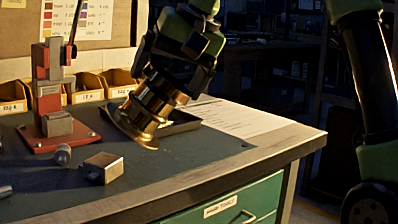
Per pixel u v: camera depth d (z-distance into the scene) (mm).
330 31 341
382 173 278
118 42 1305
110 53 1252
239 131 828
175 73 5566
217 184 603
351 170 2156
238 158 681
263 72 4643
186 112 868
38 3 1055
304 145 782
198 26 468
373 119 296
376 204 276
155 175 586
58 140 666
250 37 4056
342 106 2065
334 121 2223
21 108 863
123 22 1299
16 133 710
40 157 609
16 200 455
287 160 745
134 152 672
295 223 2021
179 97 521
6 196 460
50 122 669
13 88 968
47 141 655
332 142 2250
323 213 2124
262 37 3870
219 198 685
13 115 825
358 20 298
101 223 457
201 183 577
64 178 544
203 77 548
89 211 466
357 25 301
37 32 1079
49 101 717
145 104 525
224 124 873
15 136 693
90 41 1226
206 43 429
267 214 831
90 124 808
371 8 293
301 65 6362
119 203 496
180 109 977
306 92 4286
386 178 276
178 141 742
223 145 734
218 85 5661
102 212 468
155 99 523
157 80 511
